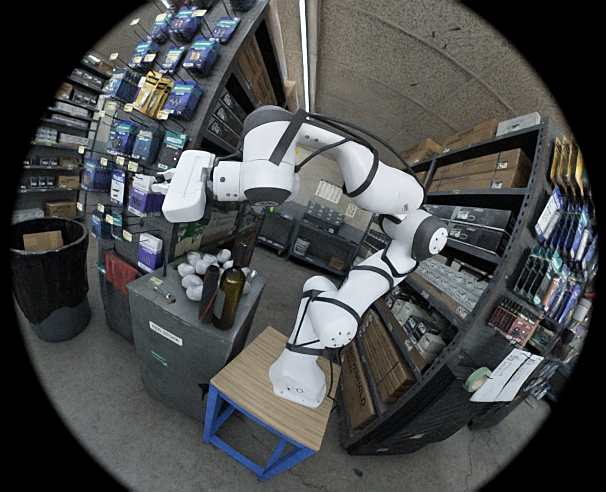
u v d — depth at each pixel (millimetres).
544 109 448
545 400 1419
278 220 4193
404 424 587
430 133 1551
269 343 703
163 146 557
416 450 787
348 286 442
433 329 792
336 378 641
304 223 3648
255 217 2097
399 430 594
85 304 760
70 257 566
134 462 359
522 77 408
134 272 654
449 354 580
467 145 812
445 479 587
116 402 546
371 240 2041
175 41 444
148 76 398
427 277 961
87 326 775
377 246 1825
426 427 599
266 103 1036
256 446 713
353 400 1063
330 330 376
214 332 510
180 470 440
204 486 419
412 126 1617
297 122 265
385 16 564
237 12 412
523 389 812
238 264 489
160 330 520
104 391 548
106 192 619
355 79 1292
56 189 1135
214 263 785
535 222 409
